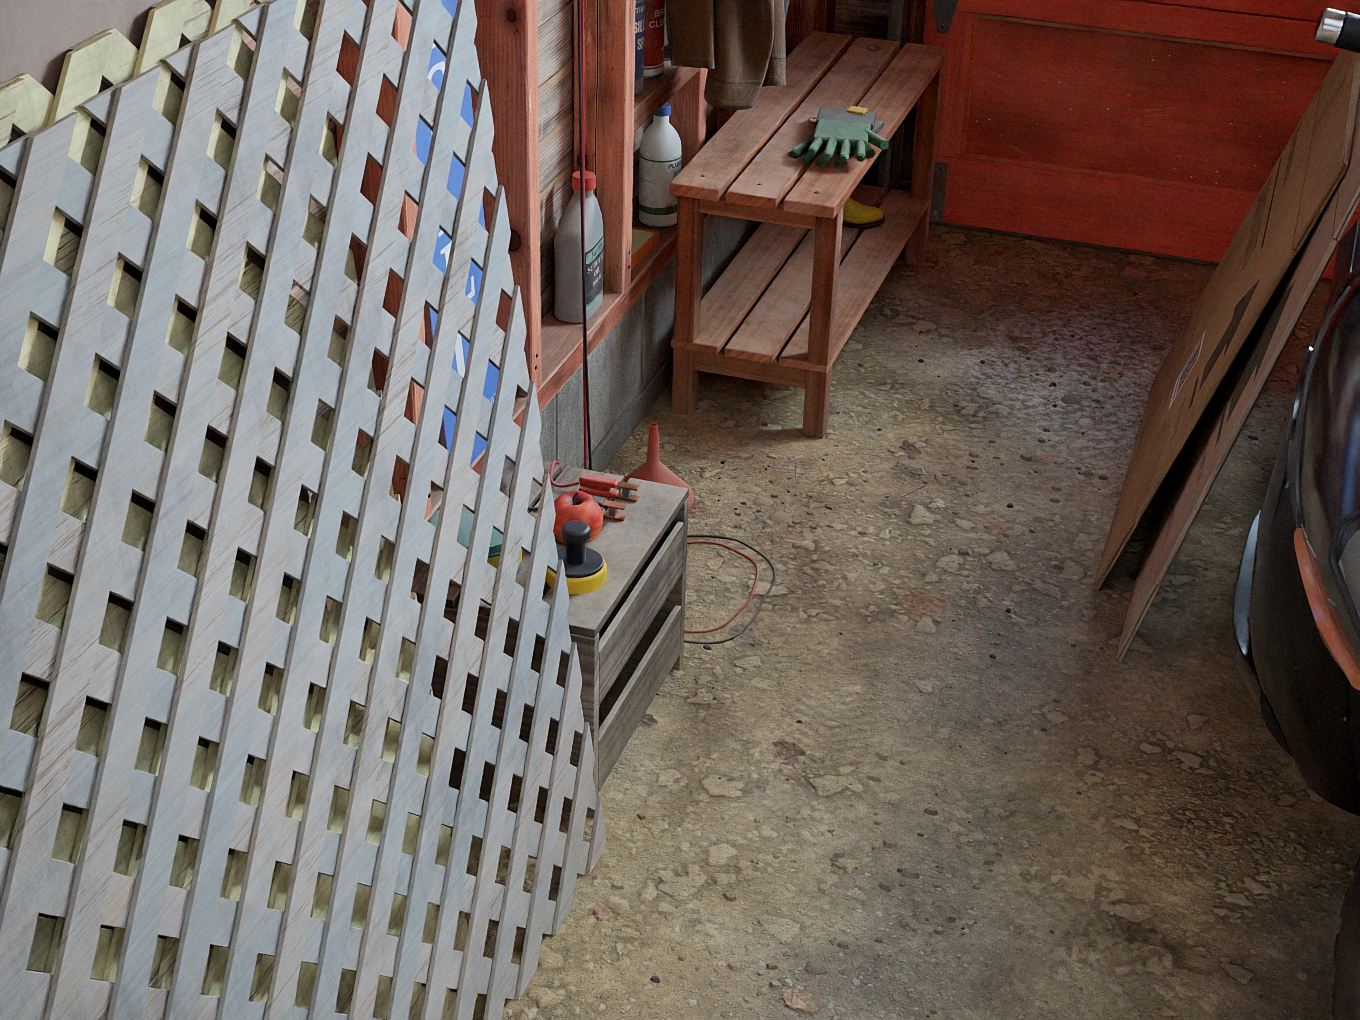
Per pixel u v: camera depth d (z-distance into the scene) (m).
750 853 2.644
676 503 2.817
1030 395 3.800
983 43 4.274
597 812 2.614
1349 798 2.434
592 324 3.315
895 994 2.433
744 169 3.552
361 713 2.059
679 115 3.681
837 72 3.968
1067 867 2.638
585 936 2.500
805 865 2.628
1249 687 2.529
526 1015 2.380
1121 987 2.449
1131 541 3.353
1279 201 3.264
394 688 2.066
